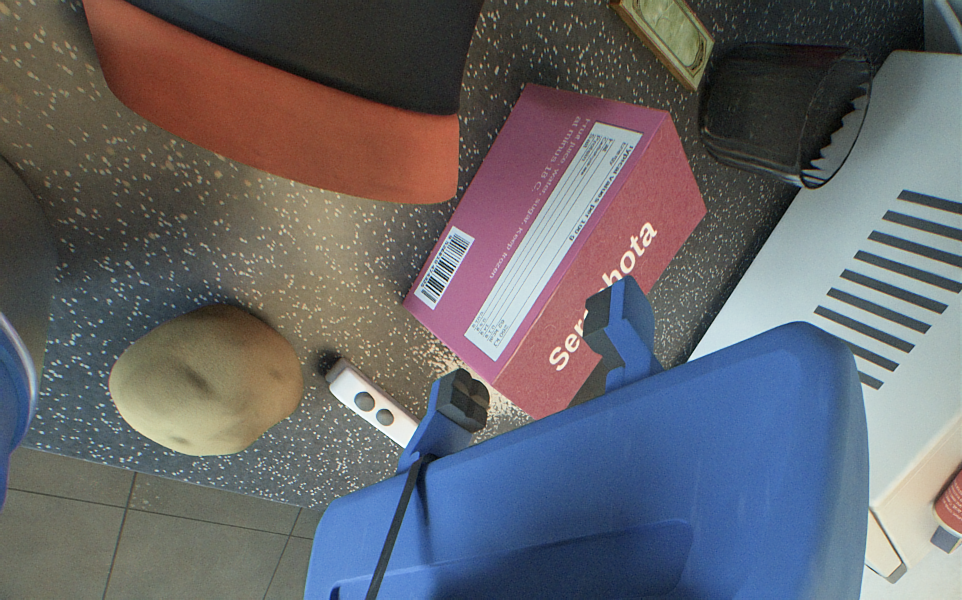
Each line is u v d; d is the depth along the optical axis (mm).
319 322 295
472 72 261
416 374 351
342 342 309
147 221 228
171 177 224
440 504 143
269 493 345
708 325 492
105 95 200
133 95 154
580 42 280
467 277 278
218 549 1227
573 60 283
